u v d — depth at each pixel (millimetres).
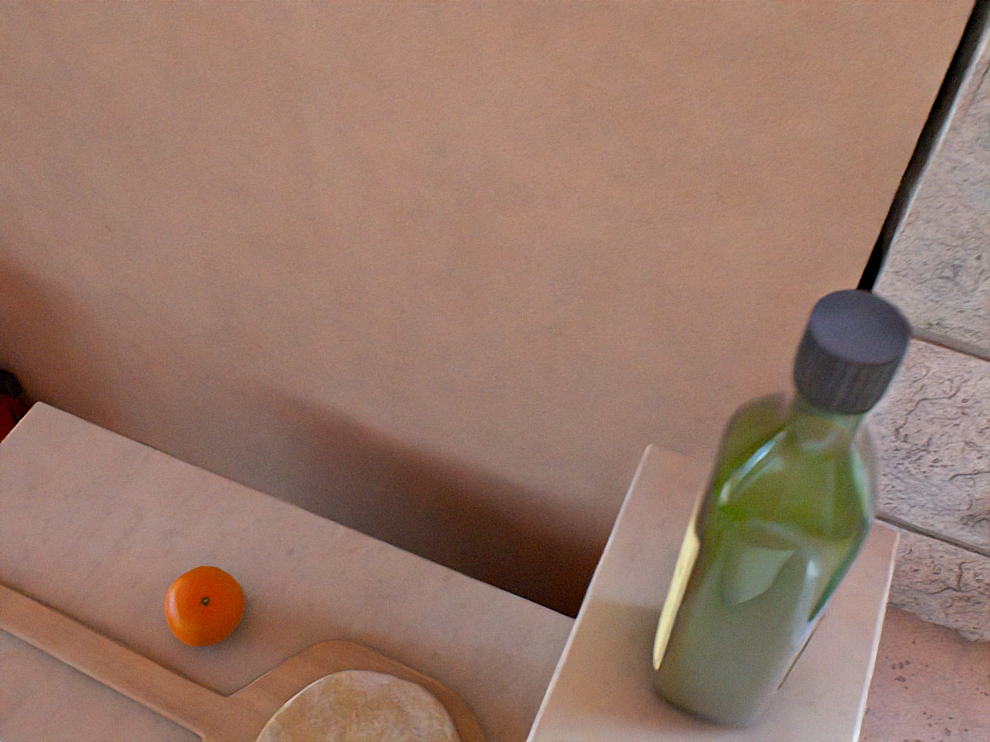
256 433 1230
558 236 761
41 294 1190
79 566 961
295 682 883
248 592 946
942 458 739
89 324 1196
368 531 1310
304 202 857
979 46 526
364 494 1233
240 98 793
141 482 1017
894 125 581
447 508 1169
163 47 786
